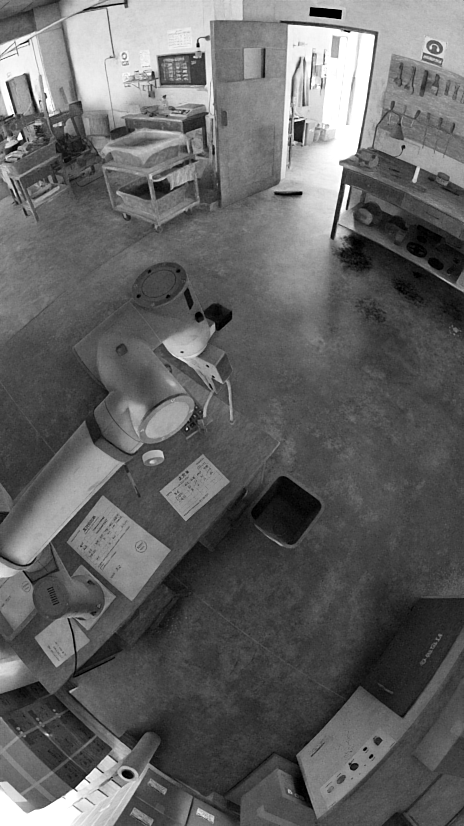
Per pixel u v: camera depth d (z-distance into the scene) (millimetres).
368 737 828
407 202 2143
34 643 821
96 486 417
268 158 3049
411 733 661
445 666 838
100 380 436
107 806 715
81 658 814
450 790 486
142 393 383
